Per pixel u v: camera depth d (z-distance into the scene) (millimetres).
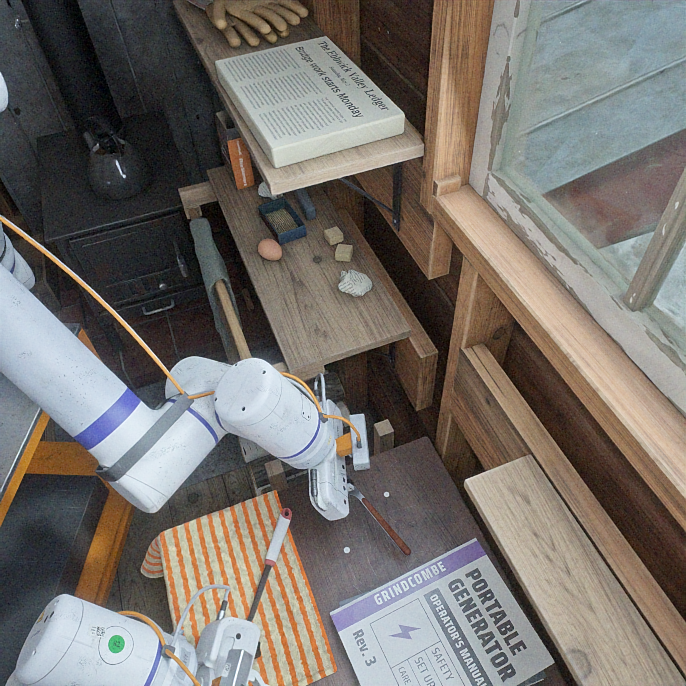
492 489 733
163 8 2253
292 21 974
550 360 648
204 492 1940
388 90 1056
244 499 1916
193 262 1958
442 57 666
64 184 1882
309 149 750
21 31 2134
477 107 728
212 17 994
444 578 963
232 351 1871
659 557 722
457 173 795
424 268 921
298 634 941
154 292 1975
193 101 2552
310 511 1080
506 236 738
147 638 723
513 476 743
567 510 711
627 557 670
